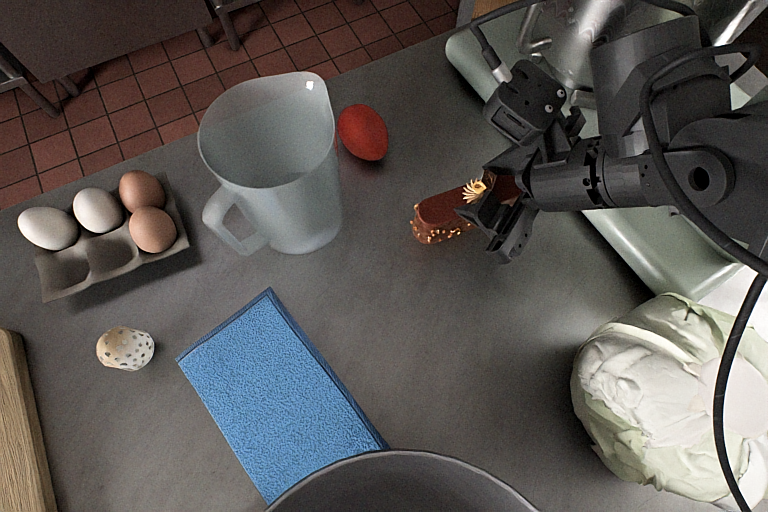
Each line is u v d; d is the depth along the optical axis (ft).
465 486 1.058
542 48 1.410
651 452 1.016
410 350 1.455
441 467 1.007
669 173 0.677
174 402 1.389
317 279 1.544
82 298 1.511
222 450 1.339
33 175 5.097
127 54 5.786
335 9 6.121
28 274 1.542
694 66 0.792
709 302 1.525
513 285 1.542
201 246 1.587
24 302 1.505
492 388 1.413
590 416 1.146
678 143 0.782
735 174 0.696
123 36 5.022
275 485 1.292
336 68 5.728
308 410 1.369
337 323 1.487
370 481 1.131
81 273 1.531
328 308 1.506
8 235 1.596
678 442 0.983
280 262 1.566
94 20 4.735
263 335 1.454
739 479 0.985
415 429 1.366
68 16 4.583
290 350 1.436
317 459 1.318
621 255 1.523
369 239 1.602
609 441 1.115
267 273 1.551
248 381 1.400
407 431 1.363
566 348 1.462
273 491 1.287
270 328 1.462
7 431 1.299
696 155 0.729
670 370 1.015
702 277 1.402
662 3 0.830
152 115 5.426
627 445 1.066
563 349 1.461
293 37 5.922
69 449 1.336
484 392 1.408
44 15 4.471
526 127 1.015
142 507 1.281
